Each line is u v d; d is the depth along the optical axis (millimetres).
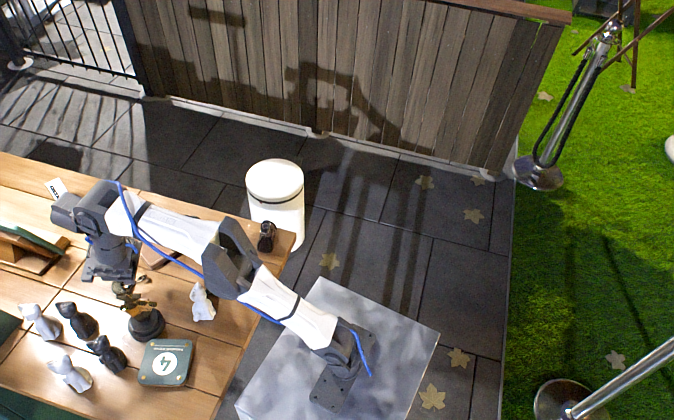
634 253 2449
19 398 1037
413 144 2737
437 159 2831
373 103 2601
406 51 2311
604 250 2450
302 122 2859
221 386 925
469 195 2645
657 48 3974
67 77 3170
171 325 1004
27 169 1282
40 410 1116
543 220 2563
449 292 2211
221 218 1209
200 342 983
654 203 2709
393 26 2234
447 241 2422
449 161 2833
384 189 2636
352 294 1115
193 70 2797
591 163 2908
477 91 2362
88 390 902
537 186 2682
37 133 2779
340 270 2258
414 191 2640
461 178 2733
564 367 2004
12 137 2739
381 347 1030
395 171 2746
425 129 2632
